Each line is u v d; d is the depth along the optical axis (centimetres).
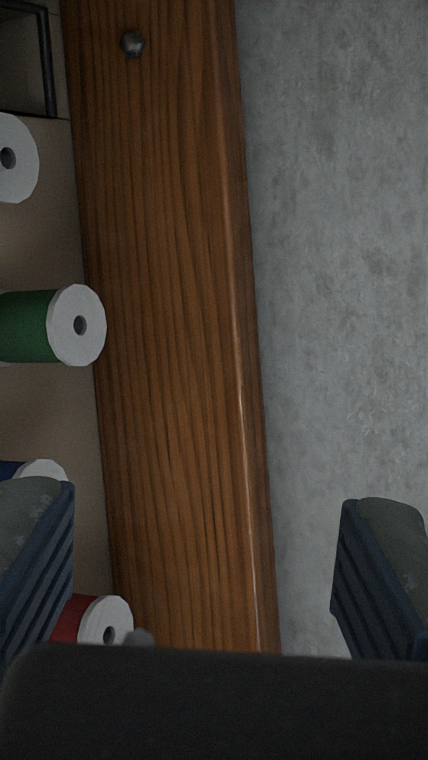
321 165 40.9
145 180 43.2
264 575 43.6
